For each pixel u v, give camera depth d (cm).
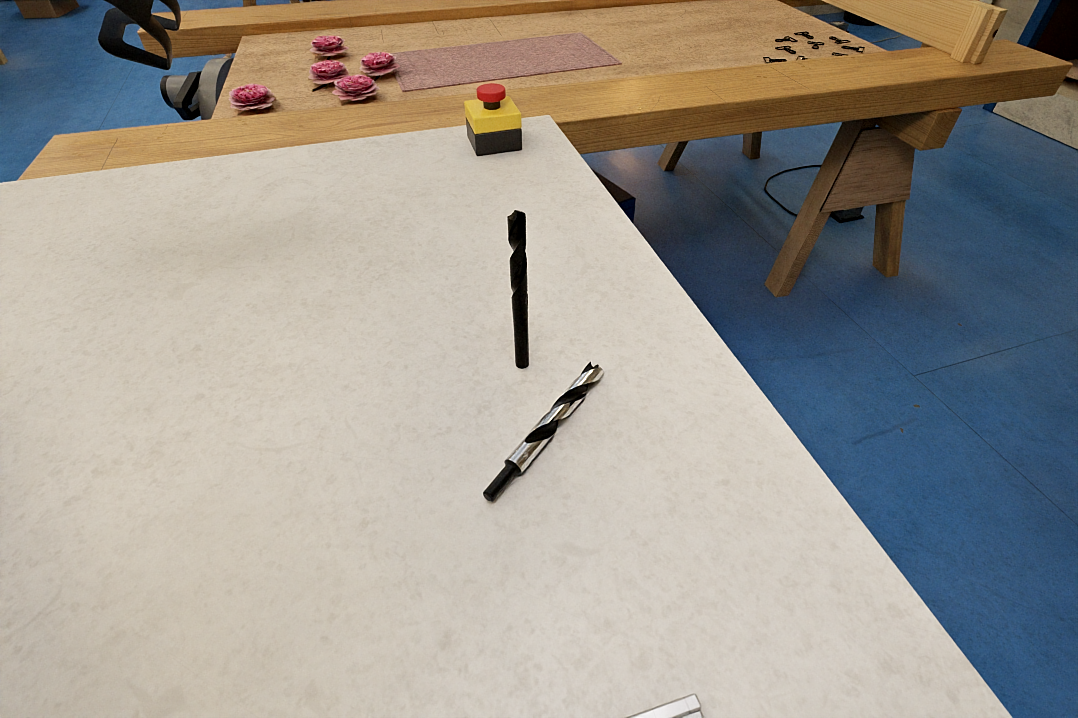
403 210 71.0
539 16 178.0
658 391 49.3
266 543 39.4
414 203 72.3
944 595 111.6
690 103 119.4
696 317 56.2
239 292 59.4
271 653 34.4
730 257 193.4
